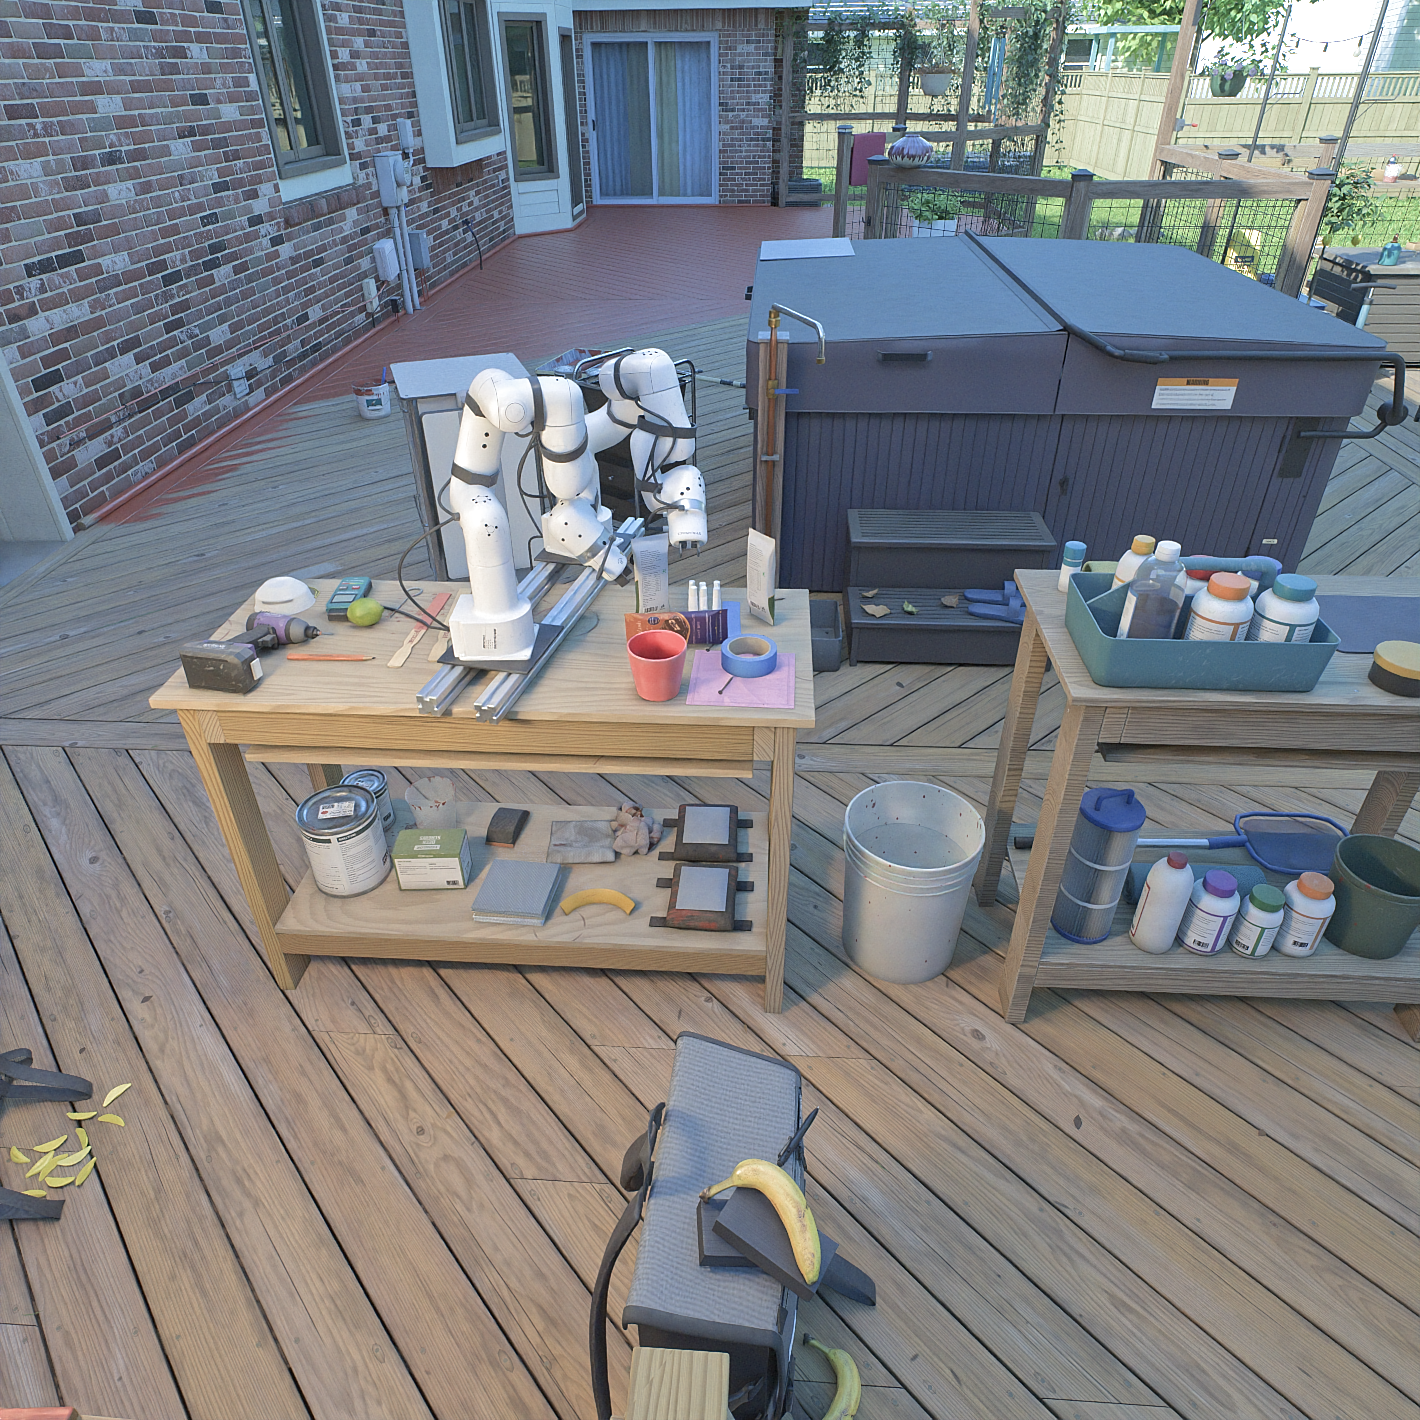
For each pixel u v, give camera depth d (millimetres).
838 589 3814
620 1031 2113
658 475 1922
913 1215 1770
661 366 1807
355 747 1905
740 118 13402
